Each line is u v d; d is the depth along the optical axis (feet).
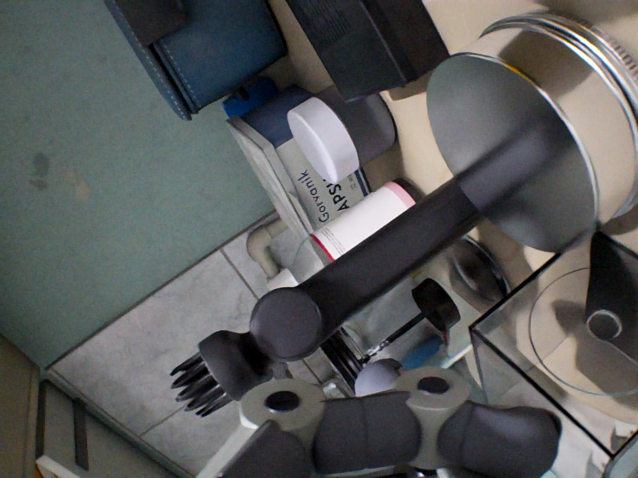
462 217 0.723
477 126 0.531
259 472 0.318
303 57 1.276
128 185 1.842
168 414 2.377
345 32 0.732
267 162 1.248
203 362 0.618
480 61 0.452
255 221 2.173
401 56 0.668
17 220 1.686
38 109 1.564
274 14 1.254
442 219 0.722
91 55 1.575
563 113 0.398
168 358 2.234
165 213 1.963
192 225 2.042
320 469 0.377
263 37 1.263
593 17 0.427
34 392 1.795
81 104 1.631
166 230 1.996
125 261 1.968
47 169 1.667
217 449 2.643
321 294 0.689
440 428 0.382
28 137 1.587
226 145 1.960
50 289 1.859
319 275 0.710
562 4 0.452
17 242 1.718
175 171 1.908
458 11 0.614
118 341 2.074
